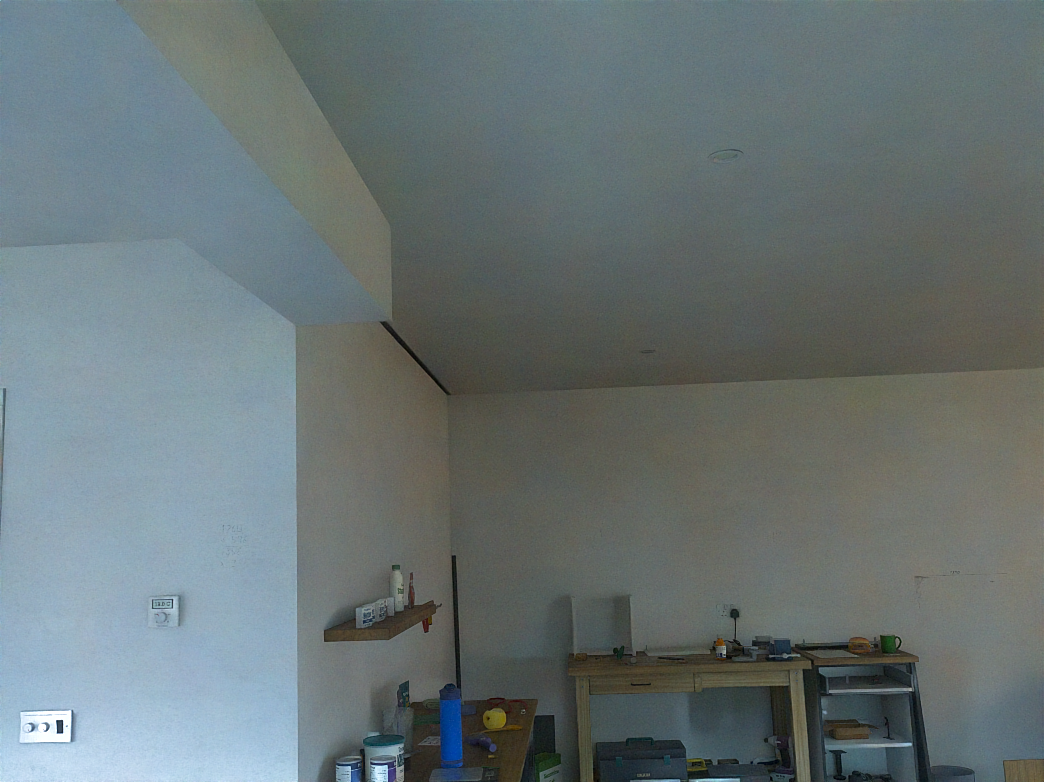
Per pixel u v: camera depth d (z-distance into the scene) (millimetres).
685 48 1839
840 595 5881
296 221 1889
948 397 6003
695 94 2036
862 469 5976
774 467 6011
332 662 3040
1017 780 3298
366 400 3727
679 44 1823
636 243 3077
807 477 5990
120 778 2650
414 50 1809
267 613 2687
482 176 2456
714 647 5803
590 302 3844
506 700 4378
